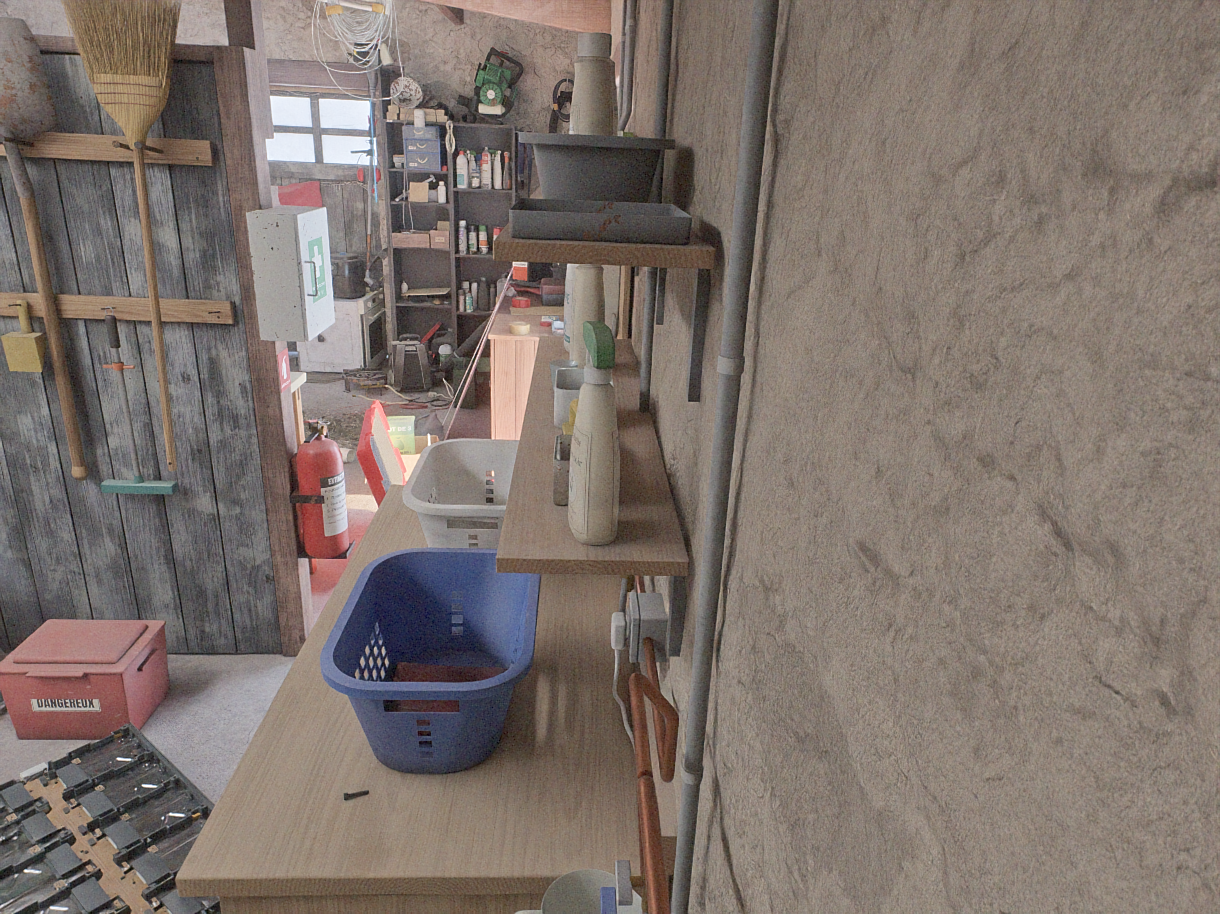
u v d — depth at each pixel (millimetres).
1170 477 221
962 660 338
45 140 2426
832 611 496
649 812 763
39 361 2588
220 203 2528
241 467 2831
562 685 1529
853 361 485
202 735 2684
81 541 2903
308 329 2579
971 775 327
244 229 2552
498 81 5951
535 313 4999
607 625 1725
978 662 325
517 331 4373
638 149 1121
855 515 453
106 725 2623
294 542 2932
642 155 1130
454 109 6277
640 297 1988
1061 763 270
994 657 311
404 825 1206
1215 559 205
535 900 1183
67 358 2675
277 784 1271
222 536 2920
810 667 548
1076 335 263
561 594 1834
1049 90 282
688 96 1210
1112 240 249
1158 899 228
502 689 1209
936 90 378
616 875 748
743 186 673
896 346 408
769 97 677
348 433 5333
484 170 6129
